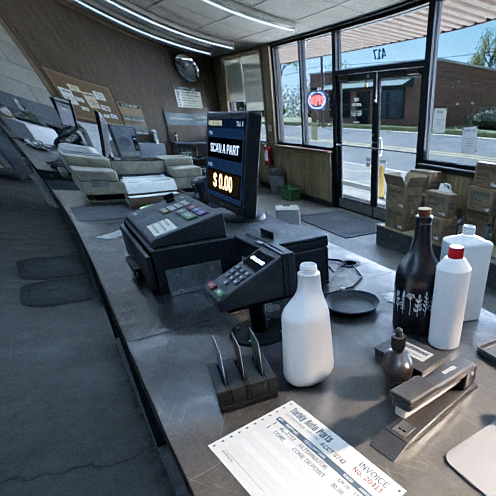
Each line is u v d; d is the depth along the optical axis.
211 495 0.453
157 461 1.743
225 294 0.683
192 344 0.750
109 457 1.751
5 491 1.631
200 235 0.973
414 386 0.529
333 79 5.868
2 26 7.563
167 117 8.837
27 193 6.829
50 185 2.700
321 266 1.000
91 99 8.090
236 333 0.783
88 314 2.994
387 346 0.734
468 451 0.525
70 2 7.771
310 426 0.559
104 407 2.049
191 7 5.614
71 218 1.606
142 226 1.012
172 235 0.929
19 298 3.198
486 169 3.975
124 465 1.713
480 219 4.180
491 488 0.472
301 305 0.589
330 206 6.857
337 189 6.662
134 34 8.184
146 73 8.406
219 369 0.626
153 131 8.631
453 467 0.500
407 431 0.542
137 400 2.111
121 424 1.941
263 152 8.285
